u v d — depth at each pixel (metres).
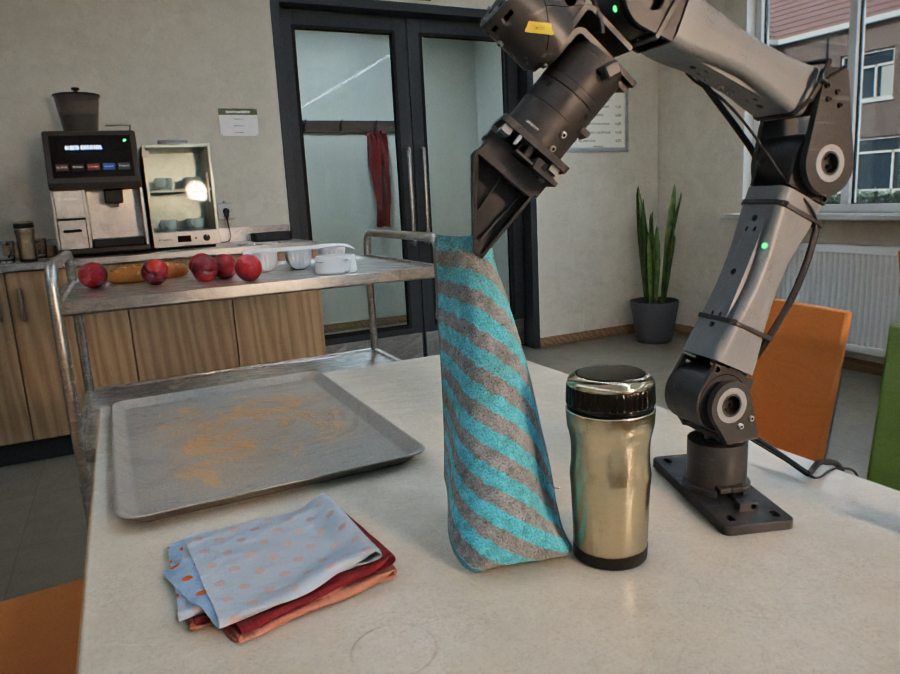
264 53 3.744
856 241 3.799
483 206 0.629
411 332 4.527
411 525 0.714
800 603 0.546
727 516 0.681
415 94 4.279
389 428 0.982
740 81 0.652
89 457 1.444
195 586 0.596
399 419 1.065
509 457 0.614
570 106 0.591
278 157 3.867
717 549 0.636
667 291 5.209
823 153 0.673
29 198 3.353
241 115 3.738
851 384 3.638
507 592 0.584
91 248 3.053
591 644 0.510
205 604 0.556
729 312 0.699
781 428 1.440
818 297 3.953
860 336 3.753
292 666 0.501
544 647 0.510
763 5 4.219
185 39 3.555
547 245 4.781
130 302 1.433
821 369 1.350
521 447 0.622
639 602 0.560
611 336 5.149
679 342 4.840
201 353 3.257
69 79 3.349
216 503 0.771
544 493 0.647
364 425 1.025
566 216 4.815
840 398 3.412
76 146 2.975
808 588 0.566
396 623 0.548
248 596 0.569
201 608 0.555
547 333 4.900
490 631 0.532
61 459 3.069
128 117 3.495
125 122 3.492
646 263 4.730
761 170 0.724
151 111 3.538
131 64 3.462
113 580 0.630
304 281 1.594
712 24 0.617
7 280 2.849
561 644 0.512
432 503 0.764
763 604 0.548
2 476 2.891
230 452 0.937
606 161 4.896
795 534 0.655
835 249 3.813
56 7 3.275
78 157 2.976
